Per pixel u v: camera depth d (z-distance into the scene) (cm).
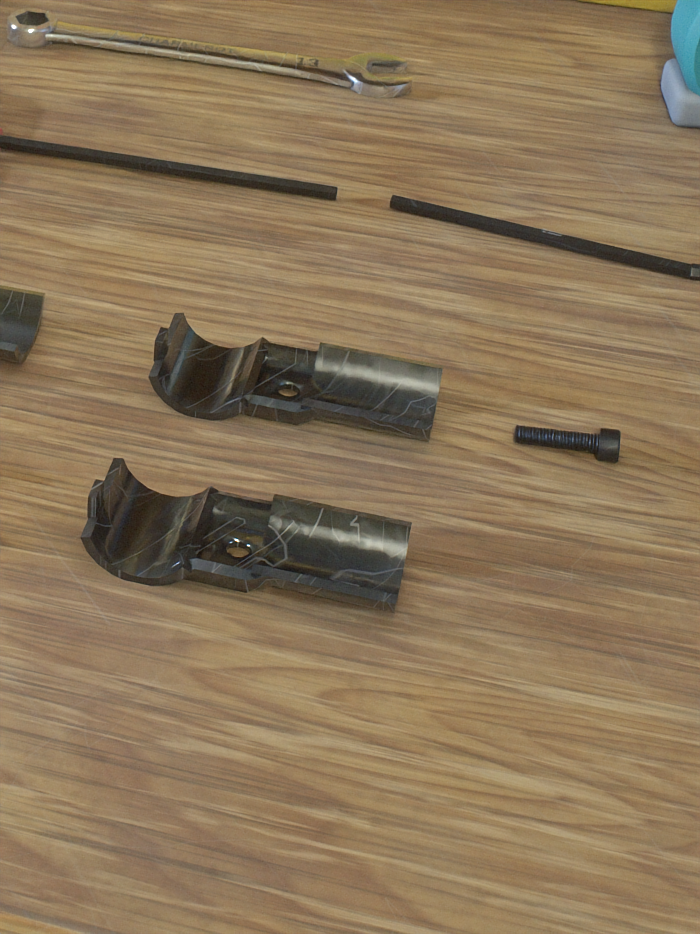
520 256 64.1
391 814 43.5
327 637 48.5
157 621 49.0
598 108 73.3
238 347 59.0
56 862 42.3
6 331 59.7
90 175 68.7
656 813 43.4
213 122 72.1
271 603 49.6
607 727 45.8
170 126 71.9
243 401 55.7
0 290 60.2
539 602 49.6
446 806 43.7
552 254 64.2
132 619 49.1
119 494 52.0
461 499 53.2
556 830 43.0
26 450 55.1
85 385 57.8
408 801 43.8
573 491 53.5
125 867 42.2
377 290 62.3
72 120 72.2
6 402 57.0
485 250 64.4
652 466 54.4
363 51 77.4
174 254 64.1
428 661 47.7
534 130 71.7
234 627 48.8
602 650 48.0
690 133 71.6
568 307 61.5
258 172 68.9
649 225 65.8
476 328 60.4
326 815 43.5
